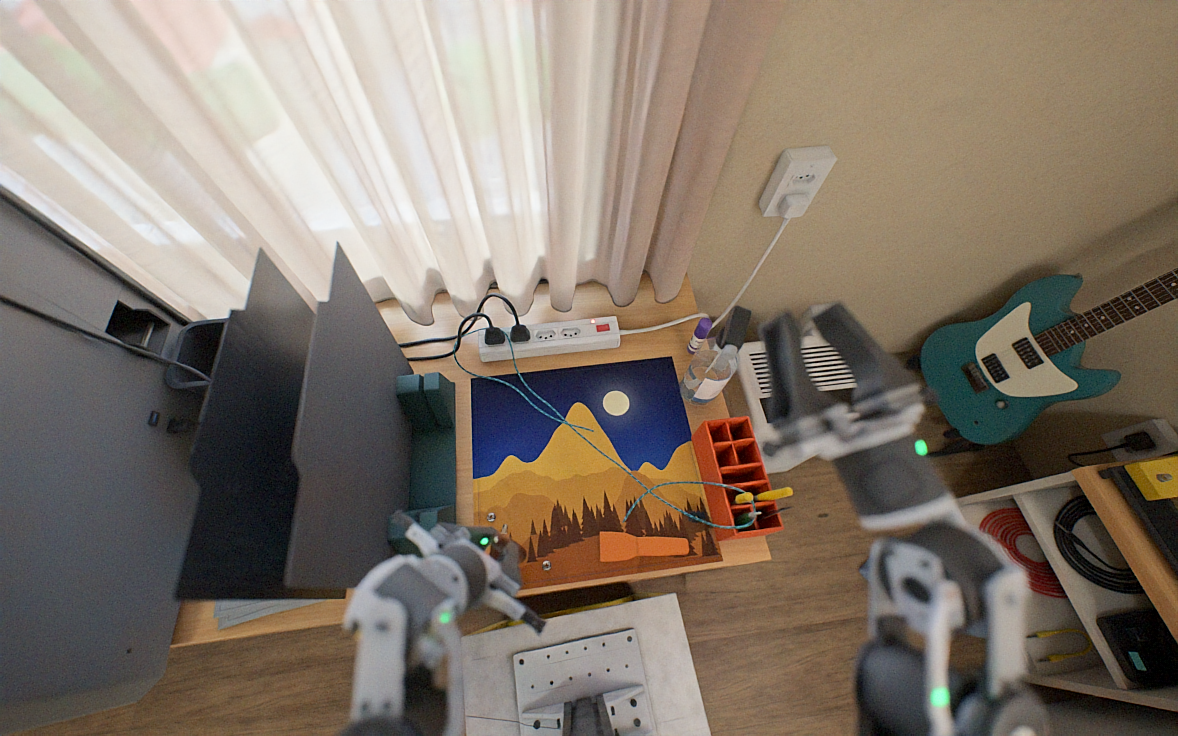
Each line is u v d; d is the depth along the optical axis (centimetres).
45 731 106.4
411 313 82.6
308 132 48.9
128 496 59.4
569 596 120.5
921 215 91.9
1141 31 62.7
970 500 121.5
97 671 53.2
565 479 76.4
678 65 47.6
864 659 31.4
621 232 73.5
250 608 66.4
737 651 115.3
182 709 108.6
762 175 77.1
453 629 31.0
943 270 111.9
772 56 59.2
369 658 29.7
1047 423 130.8
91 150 53.5
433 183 56.7
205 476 40.3
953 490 134.5
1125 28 62.0
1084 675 104.3
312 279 69.7
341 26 41.6
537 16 44.6
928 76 64.6
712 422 72.6
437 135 55.3
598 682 72.5
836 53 59.9
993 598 26.5
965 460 138.6
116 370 59.6
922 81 65.2
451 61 45.2
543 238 79.7
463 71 45.5
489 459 77.8
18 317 49.1
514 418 81.2
